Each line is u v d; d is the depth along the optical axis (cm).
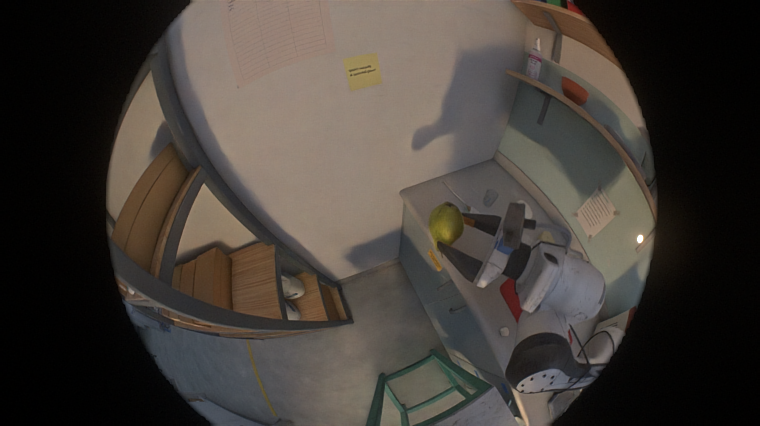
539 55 17.0
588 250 24.0
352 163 43.5
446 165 60.9
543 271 9.8
